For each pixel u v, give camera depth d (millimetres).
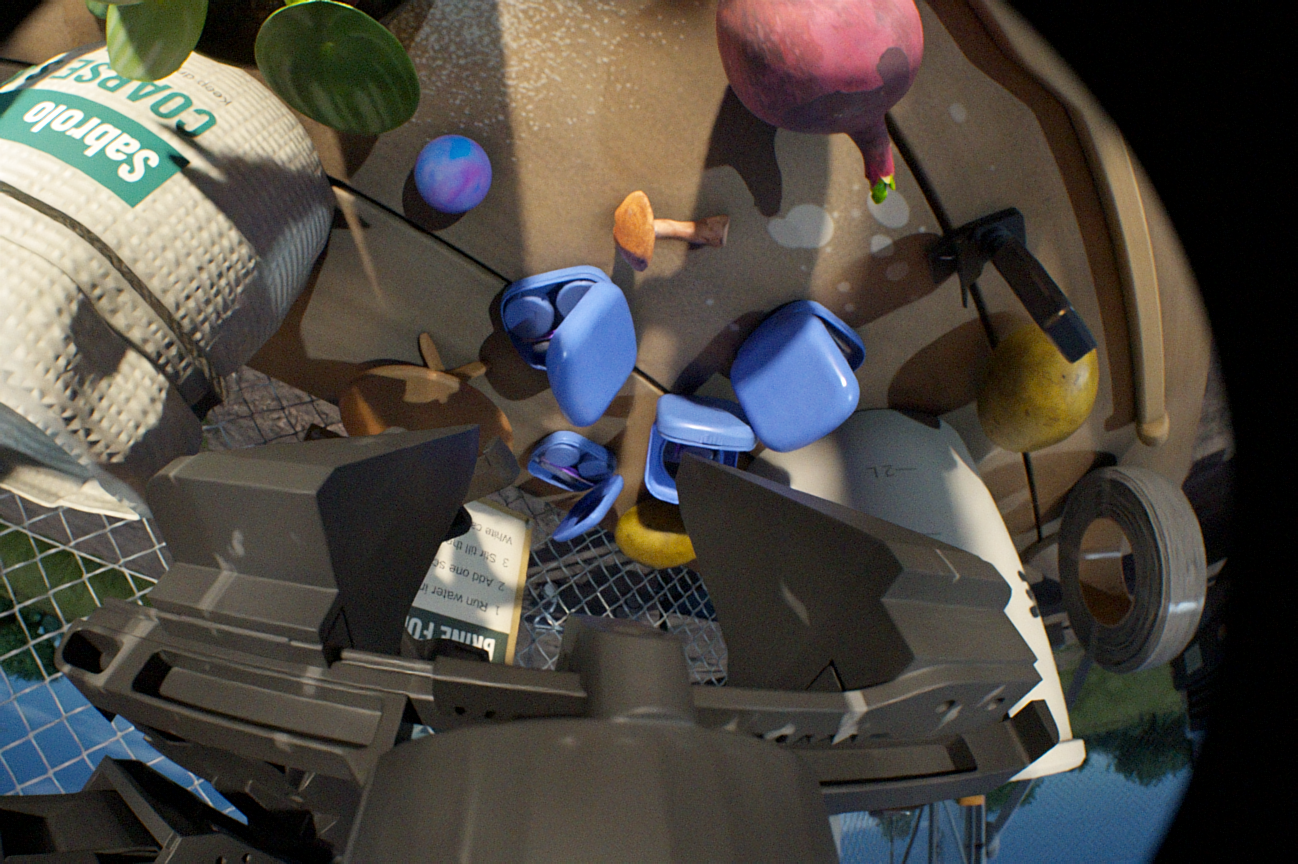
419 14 129
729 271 223
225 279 147
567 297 239
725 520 100
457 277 253
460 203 182
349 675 61
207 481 52
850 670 59
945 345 226
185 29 68
